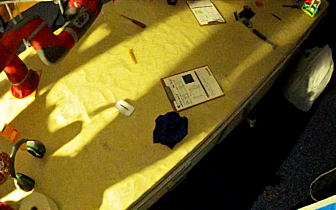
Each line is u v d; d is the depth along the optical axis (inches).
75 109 44.95
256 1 65.63
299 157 73.71
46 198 32.13
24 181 33.02
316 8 62.54
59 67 50.84
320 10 69.72
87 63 51.36
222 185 69.44
